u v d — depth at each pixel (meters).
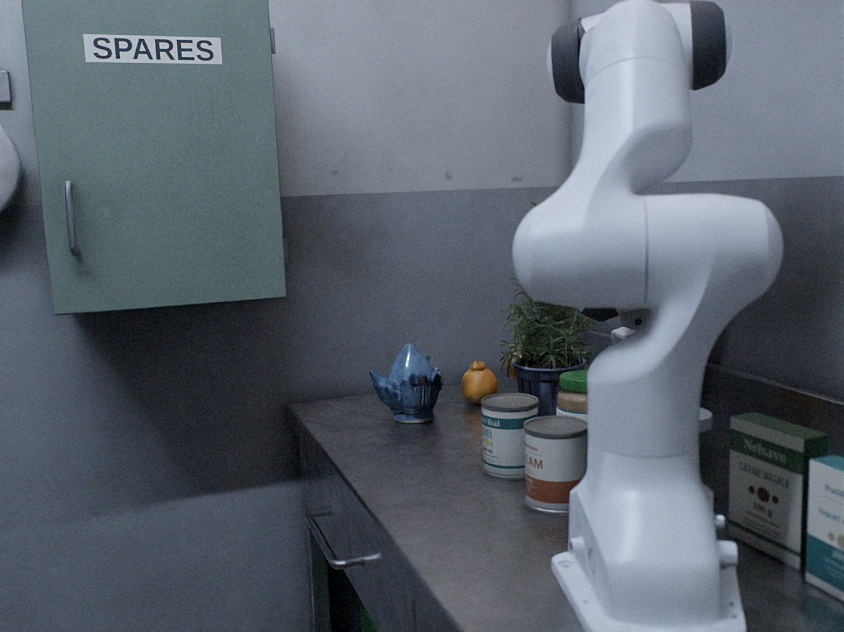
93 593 1.519
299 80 1.532
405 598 0.962
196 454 1.552
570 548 0.830
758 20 1.204
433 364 1.697
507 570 0.858
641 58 0.827
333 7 1.536
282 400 1.596
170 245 1.284
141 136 1.249
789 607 0.764
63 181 1.220
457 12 1.621
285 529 1.631
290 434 1.610
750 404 1.244
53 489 1.472
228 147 1.295
